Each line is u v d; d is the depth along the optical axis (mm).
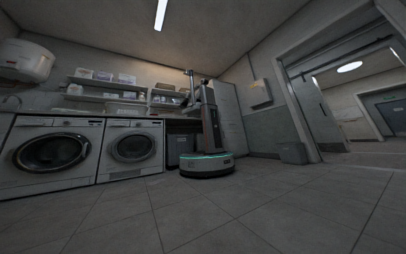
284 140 1705
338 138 2089
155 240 426
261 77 2102
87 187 1045
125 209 645
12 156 903
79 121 1182
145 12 1571
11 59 1254
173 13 1604
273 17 1742
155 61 2517
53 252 402
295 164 1394
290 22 1746
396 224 430
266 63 2036
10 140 950
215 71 3019
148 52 2258
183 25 1778
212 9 1585
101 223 539
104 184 1099
